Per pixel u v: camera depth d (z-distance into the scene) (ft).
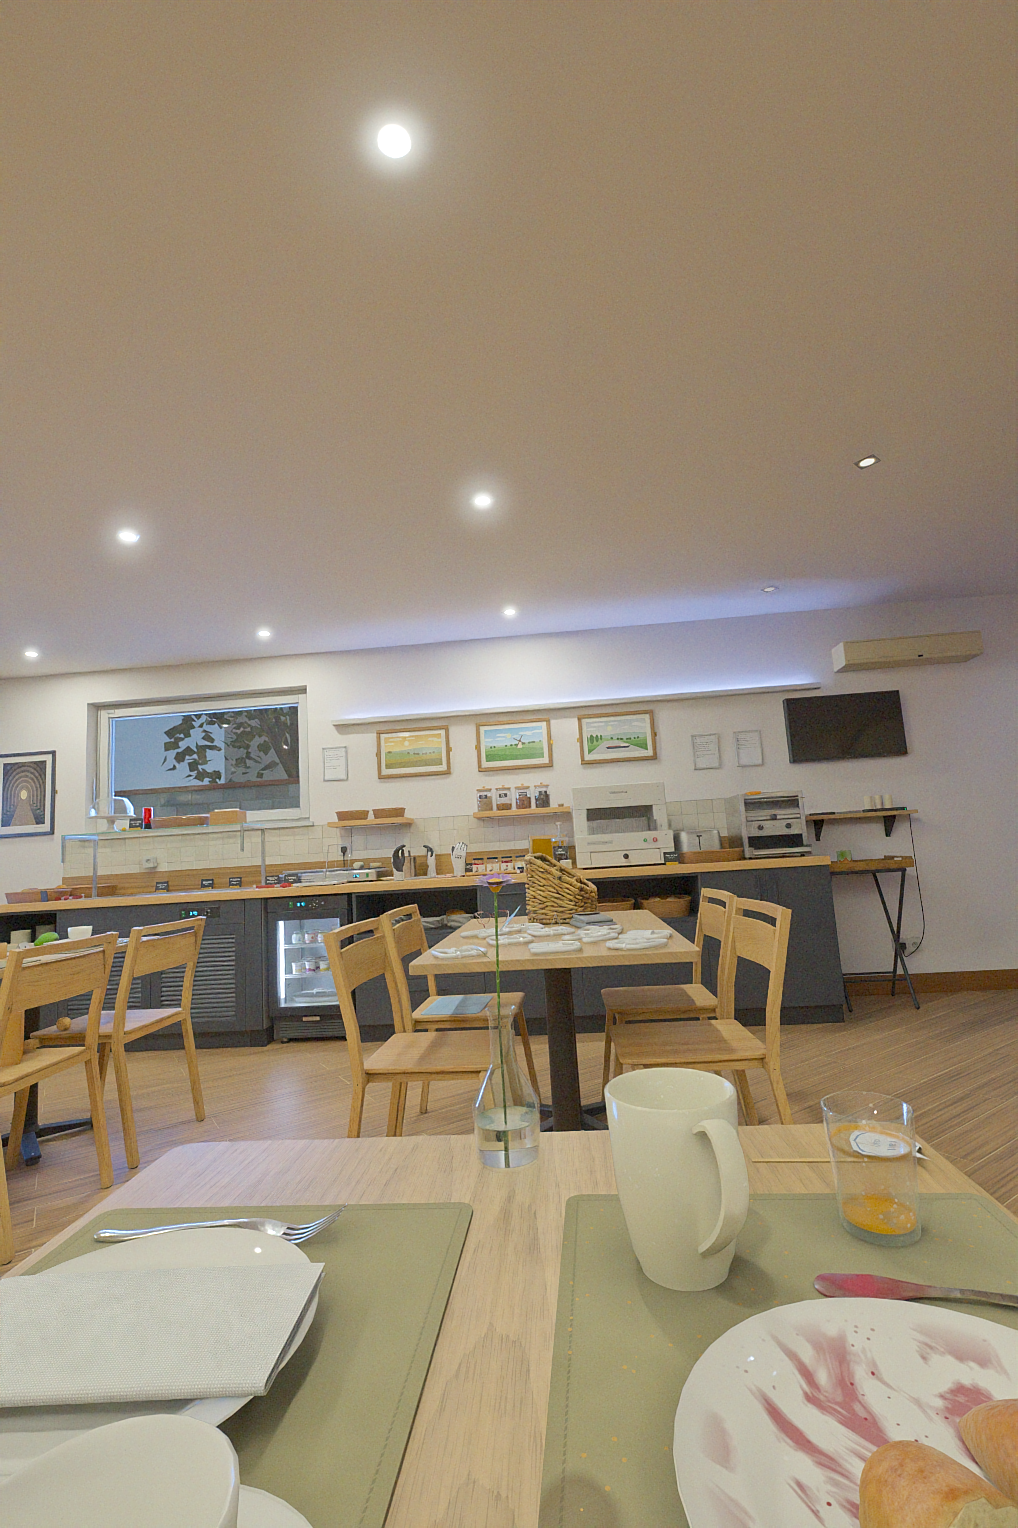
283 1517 0.857
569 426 8.133
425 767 15.552
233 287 5.909
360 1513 0.921
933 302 6.562
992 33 4.361
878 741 14.640
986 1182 6.480
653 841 12.988
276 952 13.155
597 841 13.074
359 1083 6.027
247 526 10.029
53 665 15.901
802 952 12.327
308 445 8.190
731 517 10.673
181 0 3.948
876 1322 1.137
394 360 6.887
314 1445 1.034
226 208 5.202
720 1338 1.109
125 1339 1.164
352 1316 1.323
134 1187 1.958
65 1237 1.706
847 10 4.192
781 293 6.341
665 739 15.219
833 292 6.366
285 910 13.241
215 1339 1.148
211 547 10.608
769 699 15.138
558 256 5.800
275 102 4.503
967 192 5.445
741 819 13.353
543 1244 1.547
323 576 11.923
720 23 4.219
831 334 6.899
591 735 15.328
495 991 12.688
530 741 15.426
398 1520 0.920
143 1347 1.141
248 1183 1.939
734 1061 5.958
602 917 7.617
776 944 5.920
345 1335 1.271
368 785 15.650
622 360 7.086
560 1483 0.947
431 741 15.615
